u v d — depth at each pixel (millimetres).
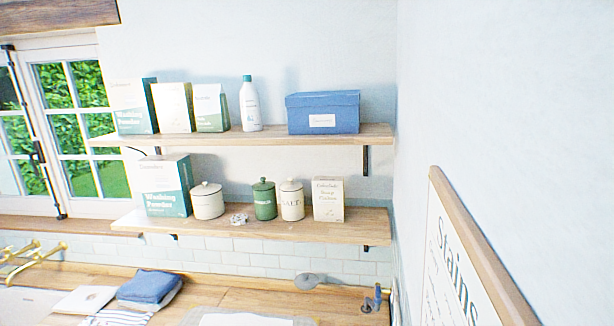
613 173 107
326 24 1098
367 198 1263
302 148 1254
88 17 1251
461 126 289
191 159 1369
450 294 279
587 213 120
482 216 234
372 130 1023
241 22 1152
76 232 1587
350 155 1224
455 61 310
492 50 215
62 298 1538
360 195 1267
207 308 1367
